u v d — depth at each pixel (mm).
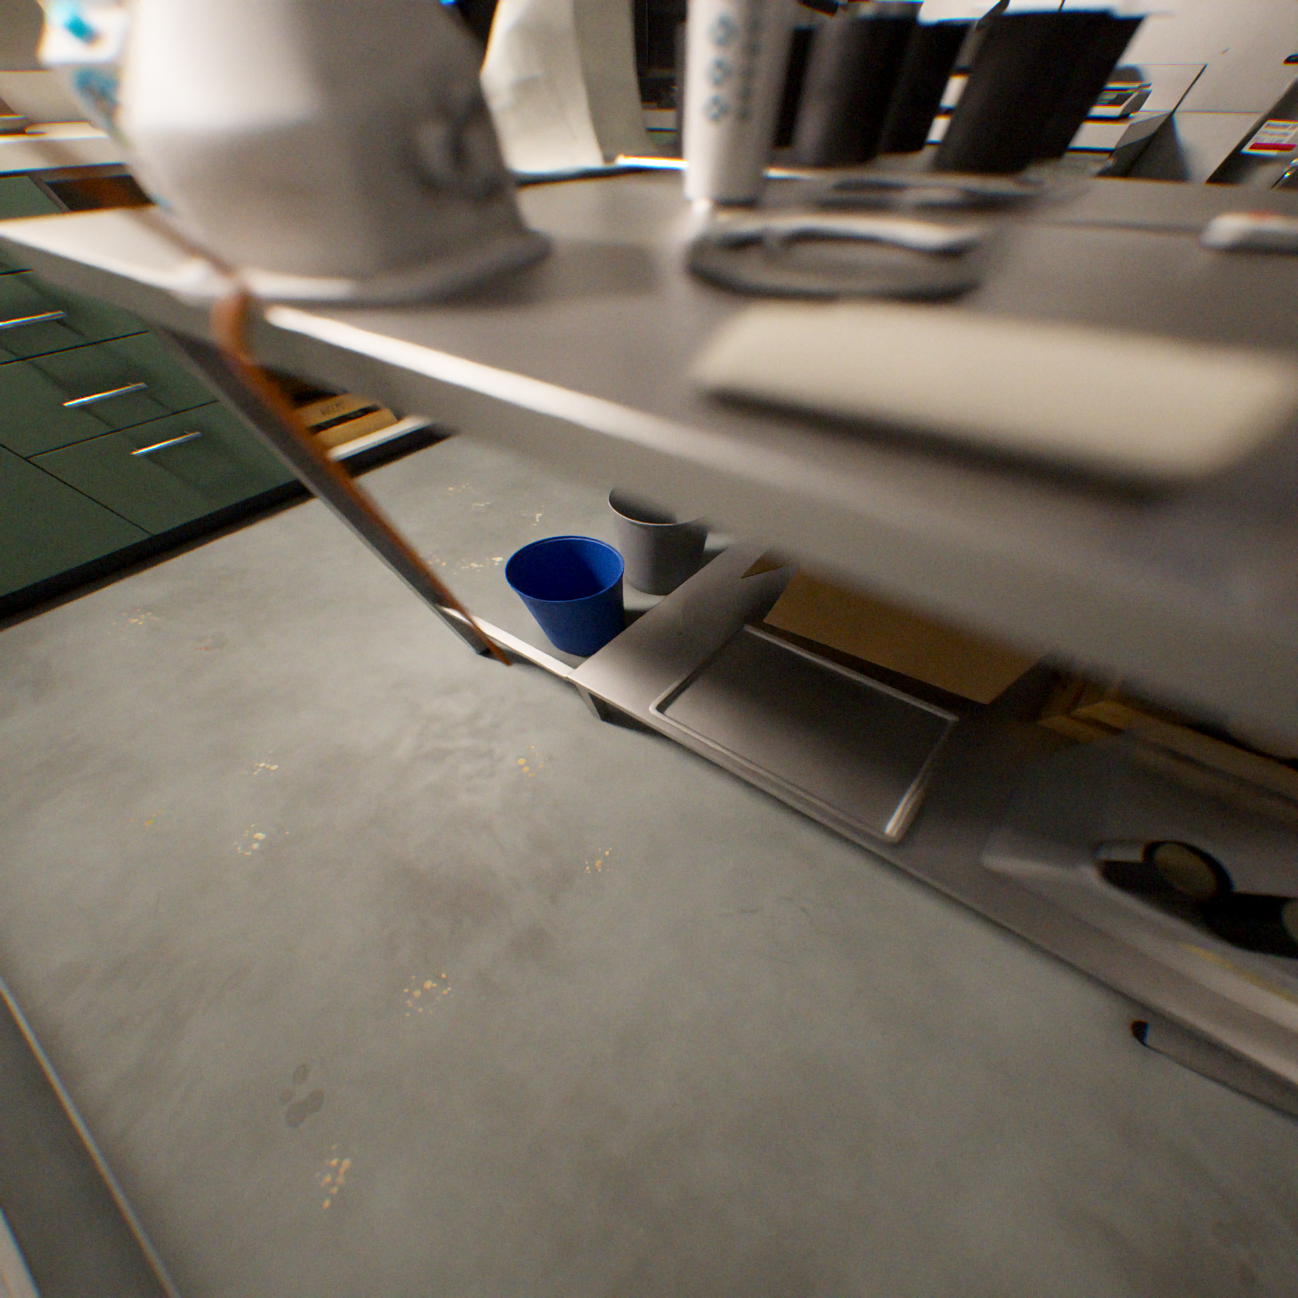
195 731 987
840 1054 659
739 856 825
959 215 343
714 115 315
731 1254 548
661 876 805
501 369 169
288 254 203
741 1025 679
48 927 761
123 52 270
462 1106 627
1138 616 105
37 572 1131
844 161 393
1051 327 183
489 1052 662
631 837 847
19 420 960
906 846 587
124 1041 671
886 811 612
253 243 200
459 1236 557
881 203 375
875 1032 674
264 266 208
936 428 125
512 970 722
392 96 187
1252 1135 607
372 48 179
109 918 769
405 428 1601
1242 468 126
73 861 825
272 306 209
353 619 1187
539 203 381
